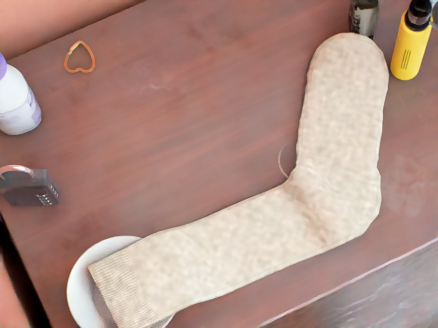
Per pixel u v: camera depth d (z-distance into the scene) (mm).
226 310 987
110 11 1109
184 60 1058
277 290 992
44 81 1052
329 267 998
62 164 1028
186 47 1062
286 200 1007
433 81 1050
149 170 1026
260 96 1047
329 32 1065
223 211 1007
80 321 961
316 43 1062
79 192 1020
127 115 1042
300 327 1102
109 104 1045
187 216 1013
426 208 1014
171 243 977
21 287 1078
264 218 1004
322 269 998
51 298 991
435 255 1085
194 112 1042
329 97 1038
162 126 1038
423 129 1036
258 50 1060
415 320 1517
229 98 1046
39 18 1059
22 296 1054
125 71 1055
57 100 1047
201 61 1057
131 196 1019
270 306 988
